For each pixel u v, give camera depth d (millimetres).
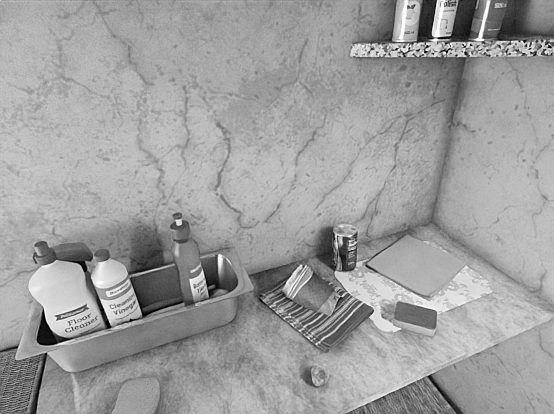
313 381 666
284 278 921
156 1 599
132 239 788
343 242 901
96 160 683
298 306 841
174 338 766
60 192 686
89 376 714
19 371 742
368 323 800
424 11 788
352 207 986
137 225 777
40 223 700
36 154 641
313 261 1001
